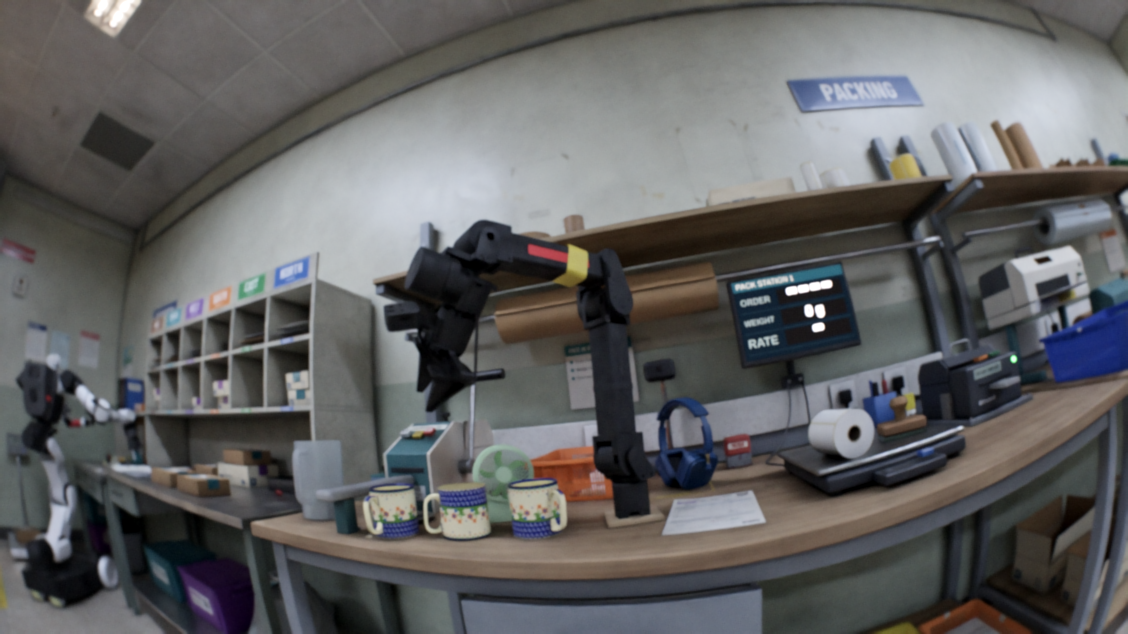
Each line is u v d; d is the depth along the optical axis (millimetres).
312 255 1292
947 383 679
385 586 1238
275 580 1042
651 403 1216
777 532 433
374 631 1270
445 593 1240
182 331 1499
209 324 1460
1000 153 974
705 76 1403
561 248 682
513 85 1632
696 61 1428
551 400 1300
